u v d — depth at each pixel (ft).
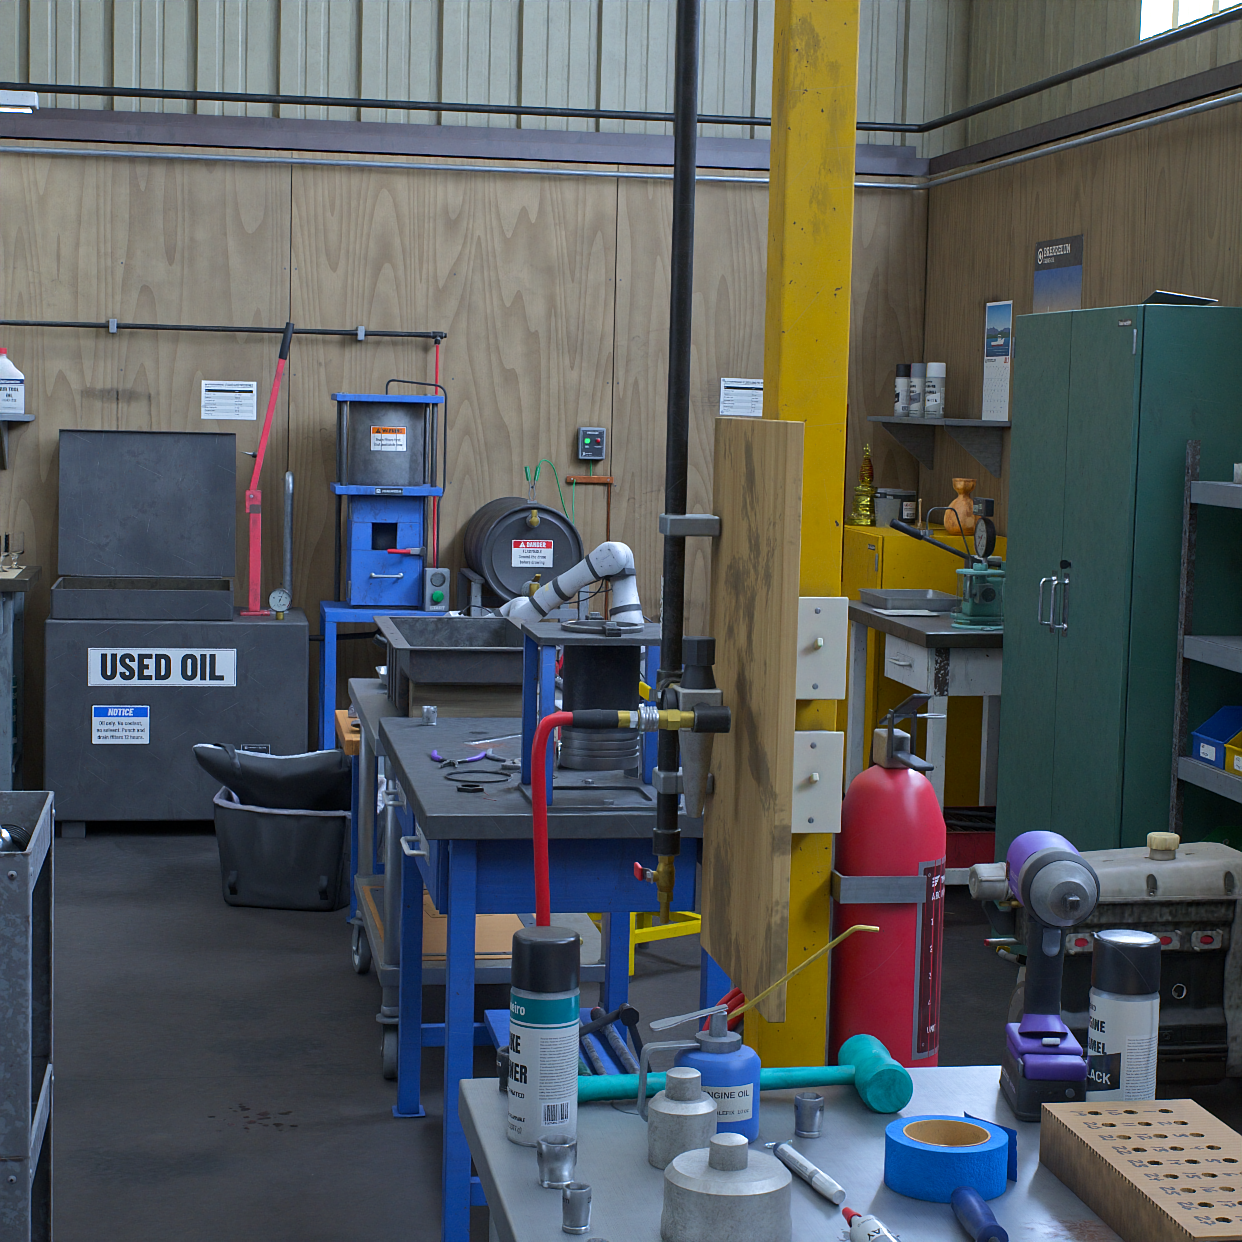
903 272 30.183
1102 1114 7.281
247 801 23.710
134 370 28.672
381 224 29.011
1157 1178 6.688
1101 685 19.847
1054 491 21.002
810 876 8.864
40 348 28.461
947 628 23.441
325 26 29.331
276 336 28.922
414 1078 16.948
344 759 23.327
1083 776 20.238
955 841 24.878
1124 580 19.367
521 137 29.836
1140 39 24.986
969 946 22.737
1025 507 21.750
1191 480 19.164
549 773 13.380
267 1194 15.251
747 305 29.880
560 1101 7.404
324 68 29.377
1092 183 24.507
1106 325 19.811
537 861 8.531
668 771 9.400
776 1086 7.941
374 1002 20.097
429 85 29.634
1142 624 19.408
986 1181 7.002
